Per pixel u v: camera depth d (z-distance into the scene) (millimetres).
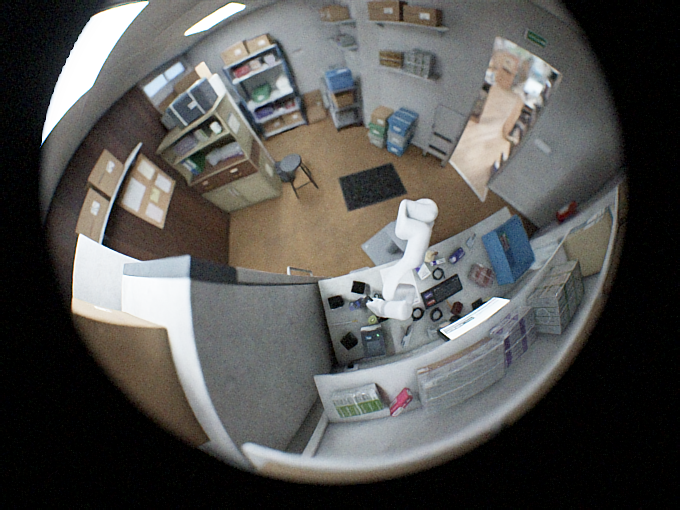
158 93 1261
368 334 706
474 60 1003
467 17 697
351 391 290
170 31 479
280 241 2189
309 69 2740
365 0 1144
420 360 323
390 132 2256
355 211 2218
